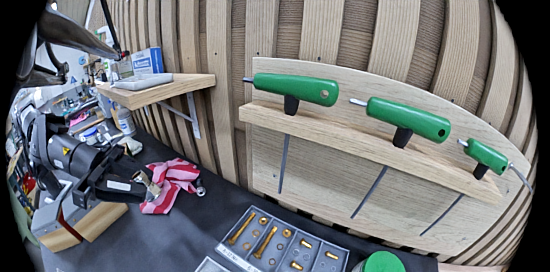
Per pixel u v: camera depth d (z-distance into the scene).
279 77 0.149
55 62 0.092
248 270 0.223
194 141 0.466
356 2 0.133
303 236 0.299
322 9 0.145
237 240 0.283
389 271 0.172
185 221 0.305
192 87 0.237
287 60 0.167
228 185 0.415
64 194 0.240
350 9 0.141
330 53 0.171
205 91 0.330
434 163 0.103
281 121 0.162
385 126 0.148
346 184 0.210
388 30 0.122
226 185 0.415
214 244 0.271
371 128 0.156
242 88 0.279
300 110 0.184
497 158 0.055
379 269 0.179
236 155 0.384
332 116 0.175
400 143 0.120
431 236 0.166
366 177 0.189
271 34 0.191
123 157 0.196
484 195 0.069
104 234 0.216
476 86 0.089
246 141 0.321
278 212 0.353
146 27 0.317
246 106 0.184
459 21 0.062
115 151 0.184
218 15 0.207
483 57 0.064
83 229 0.168
